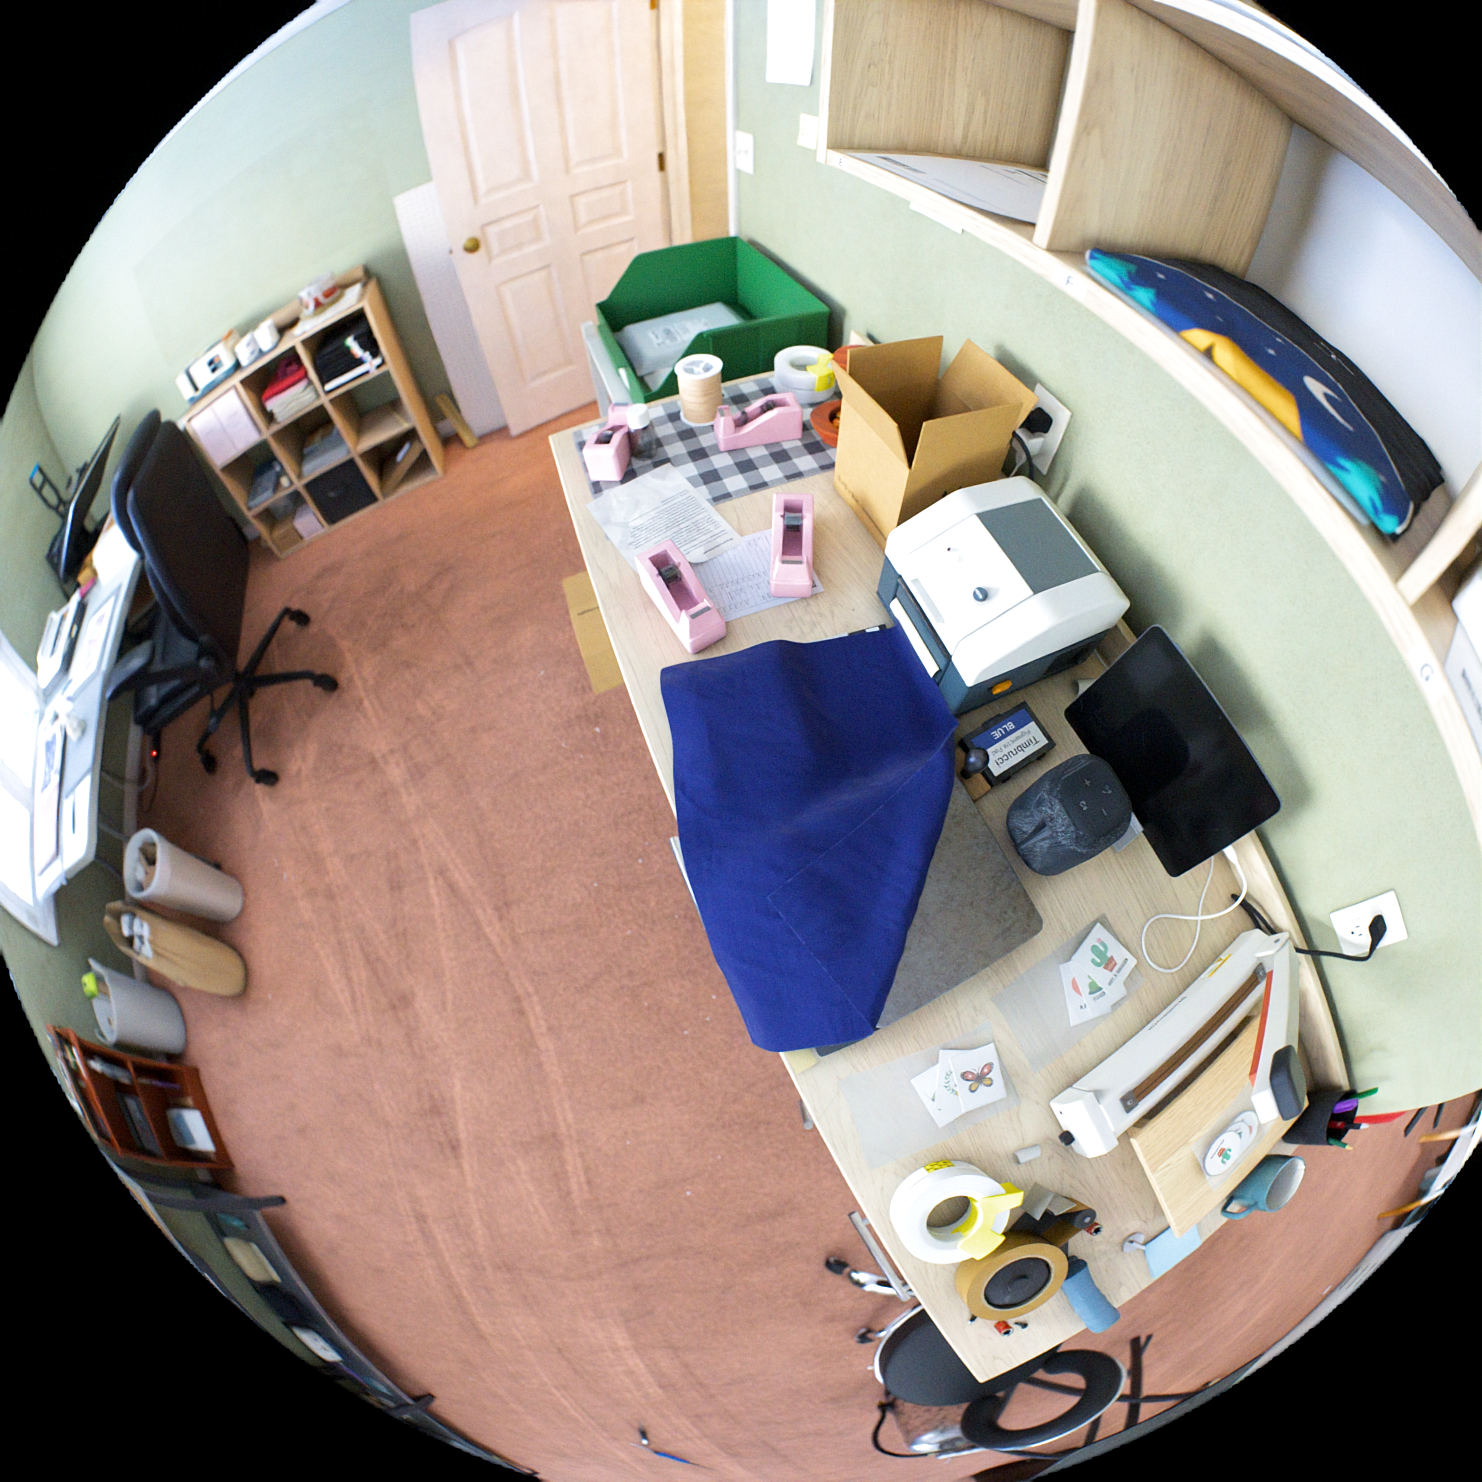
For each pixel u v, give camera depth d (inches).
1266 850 22.16
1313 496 7.53
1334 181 6.42
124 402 39.80
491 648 70.01
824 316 40.88
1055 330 24.06
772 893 22.00
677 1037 50.29
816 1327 33.91
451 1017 49.16
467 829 59.09
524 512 81.11
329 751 62.37
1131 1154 17.21
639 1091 47.40
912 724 26.72
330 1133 39.32
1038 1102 18.96
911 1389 18.50
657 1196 41.92
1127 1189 16.30
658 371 47.54
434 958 52.00
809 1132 46.00
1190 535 22.04
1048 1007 20.95
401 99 35.92
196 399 47.65
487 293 66.09
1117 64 5.81
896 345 26.91
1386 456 7.17
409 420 75.13
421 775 61.72
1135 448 23.06
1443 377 7.00
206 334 45.77
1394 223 5.10
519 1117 44.80
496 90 39.49
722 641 28.85
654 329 50.78
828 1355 31.51
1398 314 7.61
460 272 60.69
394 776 61.44
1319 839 18.67
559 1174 42.14
